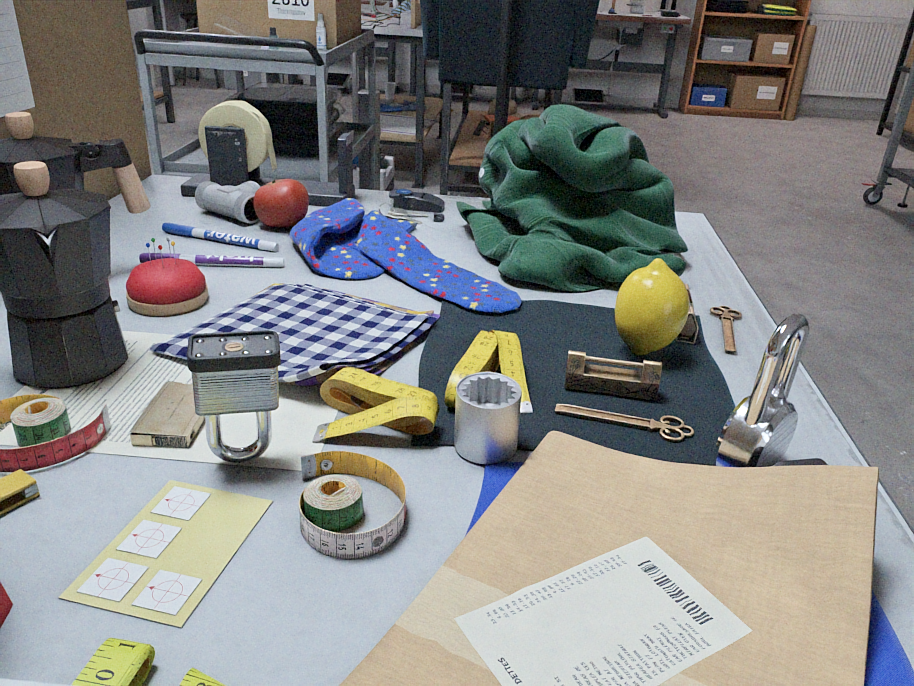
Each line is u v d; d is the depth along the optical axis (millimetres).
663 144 5300
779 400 489
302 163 2516
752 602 398
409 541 439
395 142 3979
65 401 550
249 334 468
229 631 377
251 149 973
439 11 2367
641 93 6592
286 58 2174
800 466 444
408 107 4630
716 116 6345
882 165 4098
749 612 394
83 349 562
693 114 6369
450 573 410
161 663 359
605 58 6486
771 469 455
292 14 2433
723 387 610
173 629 376
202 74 6804
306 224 831
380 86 6728
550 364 630
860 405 2263
